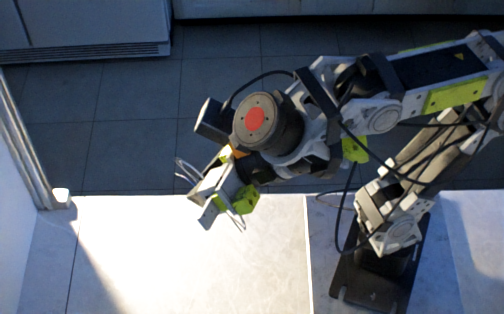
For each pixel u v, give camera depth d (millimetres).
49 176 2075
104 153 2130
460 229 1084
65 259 1068
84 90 2318
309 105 684
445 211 1108
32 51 2334
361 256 993
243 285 1031
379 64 672
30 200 1091
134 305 1013
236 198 739
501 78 711
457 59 719
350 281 1004
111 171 2081
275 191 2016
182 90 2302
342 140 708
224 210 748
